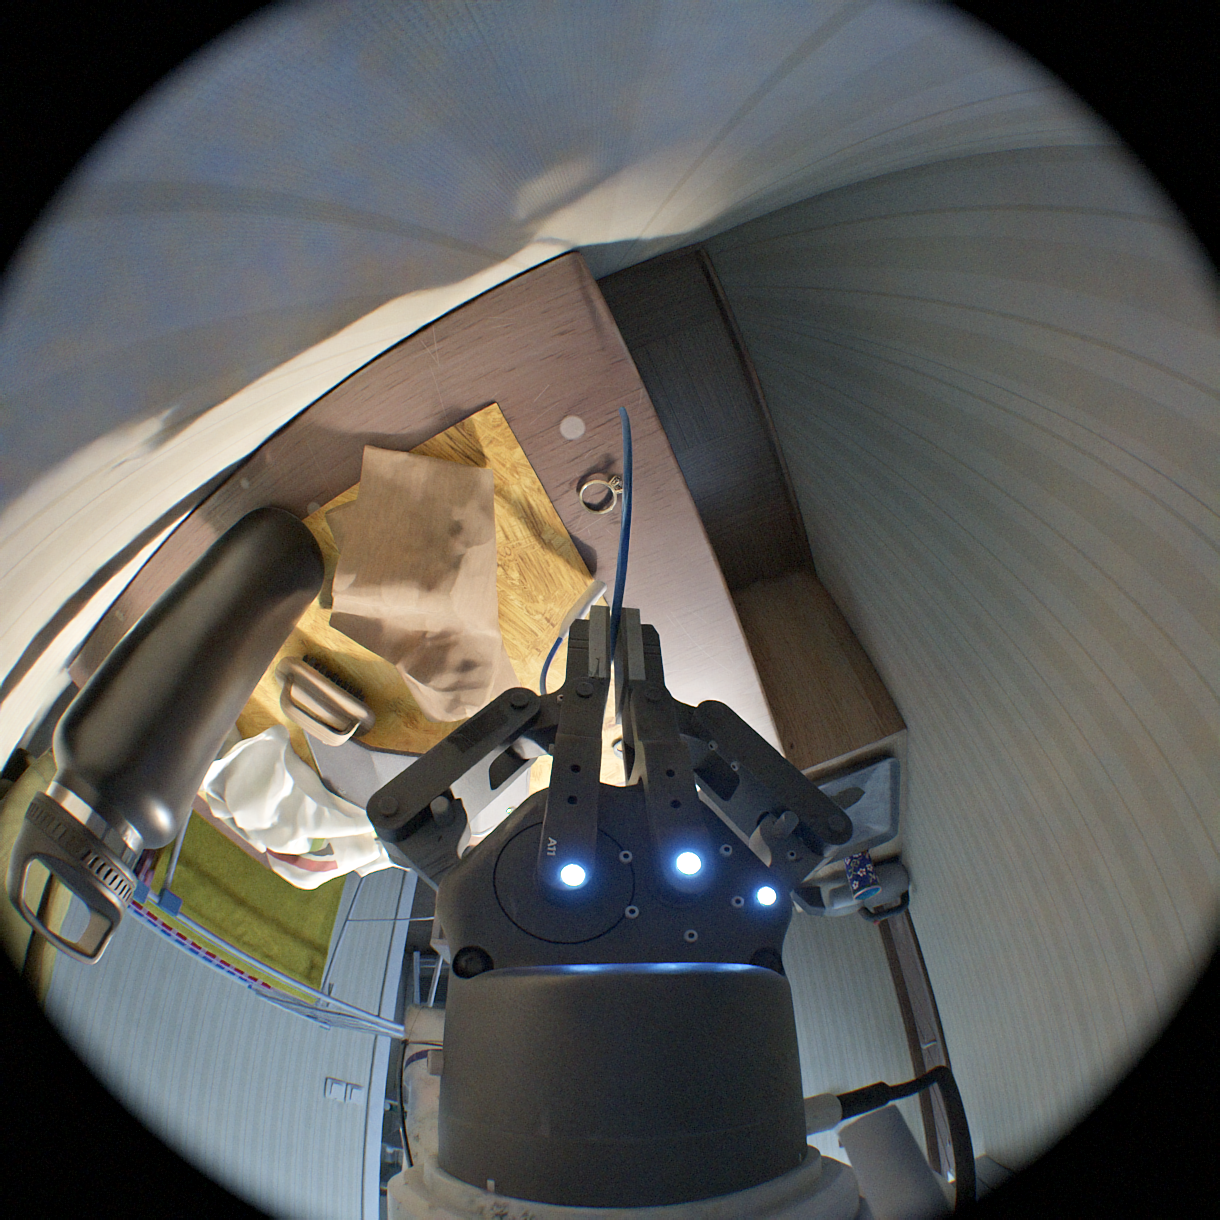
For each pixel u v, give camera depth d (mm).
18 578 51
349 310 102
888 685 830
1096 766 232
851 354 456
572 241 184
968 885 565
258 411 147
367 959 1454
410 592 268
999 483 291
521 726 138
